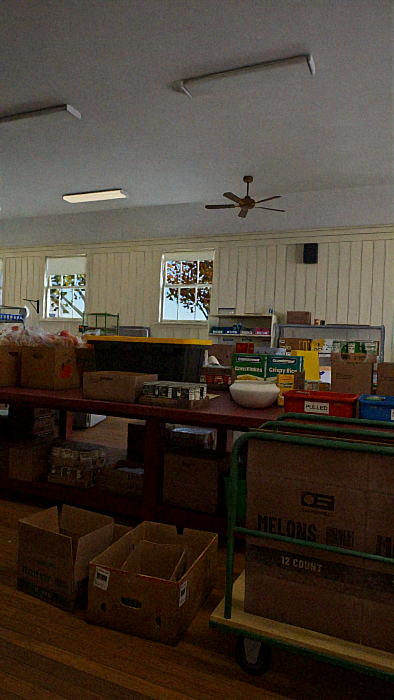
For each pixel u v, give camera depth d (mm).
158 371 2911
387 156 6128
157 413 2420
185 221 8768
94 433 5549
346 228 7776
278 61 4175
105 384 2600
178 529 2794
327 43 3911
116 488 2888
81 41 4017
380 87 4532
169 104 5019
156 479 2732
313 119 5219
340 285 7848
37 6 3614
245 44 3968
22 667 1574
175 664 1620
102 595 1811
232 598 1695
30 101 5076
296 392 2357
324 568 1490
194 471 2670
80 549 1907
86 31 3884
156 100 4947
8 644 1689
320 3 3462
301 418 2011
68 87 4762
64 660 1617
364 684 1560
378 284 7611
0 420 4481
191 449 2878
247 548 1593
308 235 8040
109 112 5249
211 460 2631
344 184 7230
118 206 8914
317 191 7574
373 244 7658
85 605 1956
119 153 6388
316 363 3550
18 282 10673
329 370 4699
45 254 10342
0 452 3818
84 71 4465
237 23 3713
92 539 1964
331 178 6999
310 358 3512
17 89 4840
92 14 3678
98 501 2923
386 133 5482
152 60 4247
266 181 7238
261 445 1550
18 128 5579
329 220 7831
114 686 1505
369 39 3840
